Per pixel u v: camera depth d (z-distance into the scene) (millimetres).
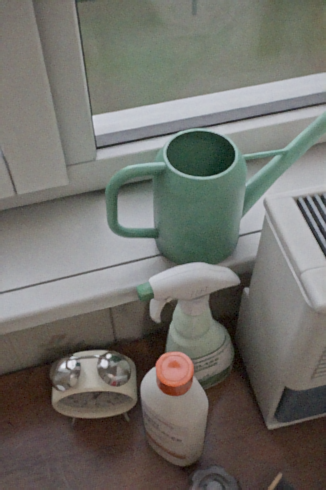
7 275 624
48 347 729
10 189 629
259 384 664
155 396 531
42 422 680
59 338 720
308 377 551
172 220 575
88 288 613
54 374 591
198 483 588
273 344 577
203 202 541
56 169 626
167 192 549
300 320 487
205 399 543
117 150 675
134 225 672
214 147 607
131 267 632
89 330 727
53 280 623
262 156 590
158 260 638
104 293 610
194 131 580
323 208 515
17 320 593
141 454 655
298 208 550
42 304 599
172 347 621
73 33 530
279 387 589
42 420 681
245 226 671
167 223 585
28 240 657
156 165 542
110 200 551
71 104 591
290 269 486
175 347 614
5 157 594
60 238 659
